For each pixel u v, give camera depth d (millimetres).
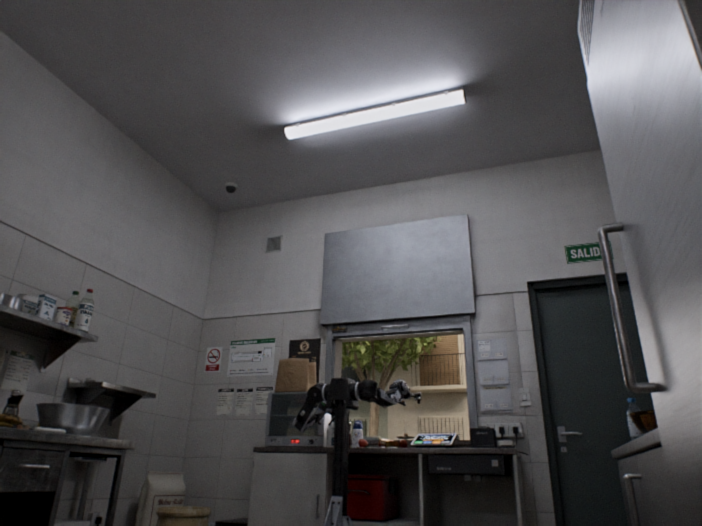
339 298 3980
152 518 3327
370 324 3862
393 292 3844
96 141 3489
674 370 906
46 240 3030
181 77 3207
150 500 3350
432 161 3988
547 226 3703
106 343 3390
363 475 3030
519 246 3717
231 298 4411
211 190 4476
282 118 3553
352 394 2739
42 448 2209
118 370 3463
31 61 3064
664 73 770
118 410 3354
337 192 4456
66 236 3169
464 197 4022
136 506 3475
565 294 3574
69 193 3227
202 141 3820
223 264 4584
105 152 3557
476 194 3996
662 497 1530
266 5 2700
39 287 2962
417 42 2905
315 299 4125
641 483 1840
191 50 3000
